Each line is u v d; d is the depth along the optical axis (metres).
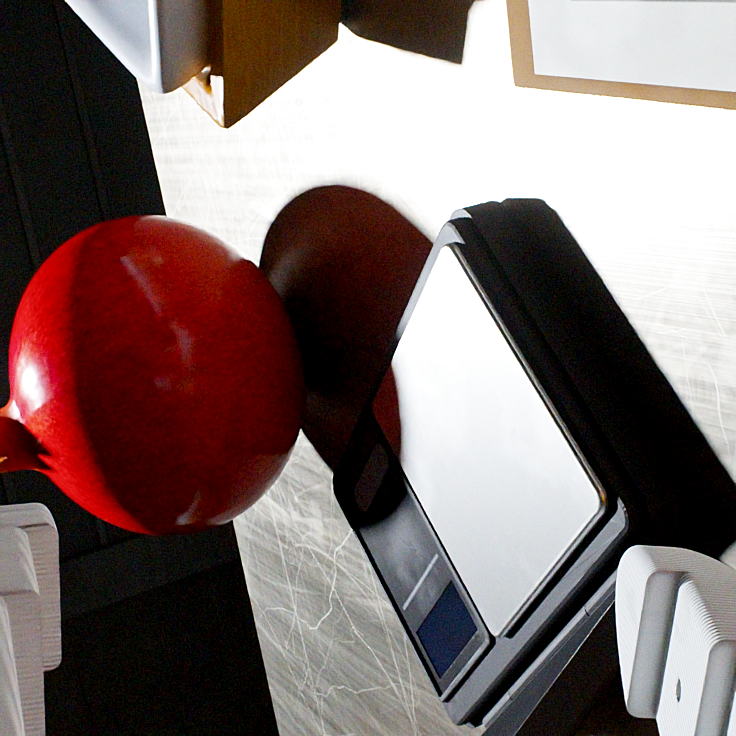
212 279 0.354
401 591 0.345
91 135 1.723
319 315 0.378
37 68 1.685
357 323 0.358
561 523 0.264
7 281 1.701
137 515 0.360
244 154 0.394
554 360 0.261
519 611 0.289
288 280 0.391
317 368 0.389
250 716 1.982
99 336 0.342
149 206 1.773
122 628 1.873
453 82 0.286
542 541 0.272
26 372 0.357
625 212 0.247
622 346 0.258
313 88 0.344
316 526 0.423
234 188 0.408
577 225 0.261
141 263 0.351
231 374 0.348
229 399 0.348
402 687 0.397
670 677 0.092
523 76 0.257
